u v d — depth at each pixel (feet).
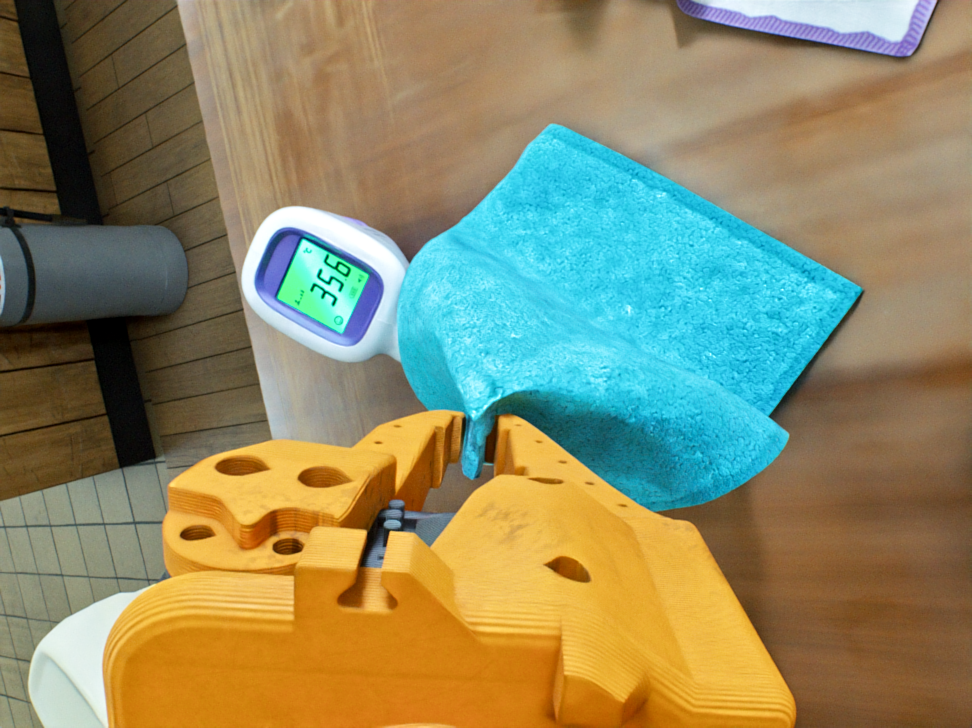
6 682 8.018
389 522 0.260
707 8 0.712
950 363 0.657
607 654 0.194
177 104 4.906
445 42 0.891
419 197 0.949
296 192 1.068
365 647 0.192
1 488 4.697
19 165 5.082
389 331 0.744
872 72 0.654
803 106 0.689
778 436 0.590
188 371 5.299
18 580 7.431
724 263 0.741
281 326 0.753
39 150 5.217
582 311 0.777
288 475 0.255
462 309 0.585
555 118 0.828
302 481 0.261
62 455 5.058
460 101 0.893
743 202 0.732
